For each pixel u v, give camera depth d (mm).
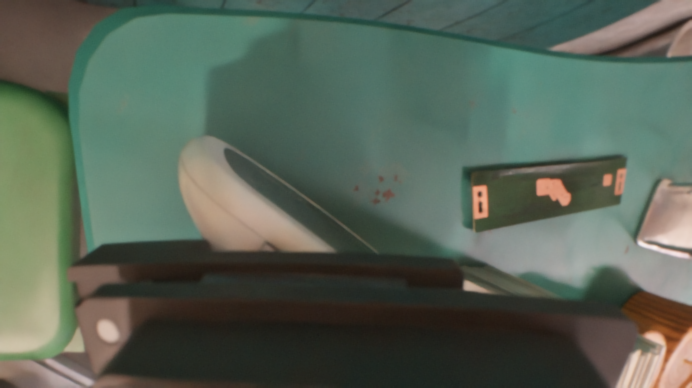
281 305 71
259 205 104
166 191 168
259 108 167
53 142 340
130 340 68
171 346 66
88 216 160
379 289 74
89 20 621
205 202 103
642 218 295
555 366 60
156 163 161
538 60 203
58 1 600
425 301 70
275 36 155
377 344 66
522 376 58
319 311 71
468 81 194
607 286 311
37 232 369
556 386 56
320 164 188
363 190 201
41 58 618
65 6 605
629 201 282
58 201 365
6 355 402
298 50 161
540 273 270
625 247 302
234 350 65
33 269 382
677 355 299
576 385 56
